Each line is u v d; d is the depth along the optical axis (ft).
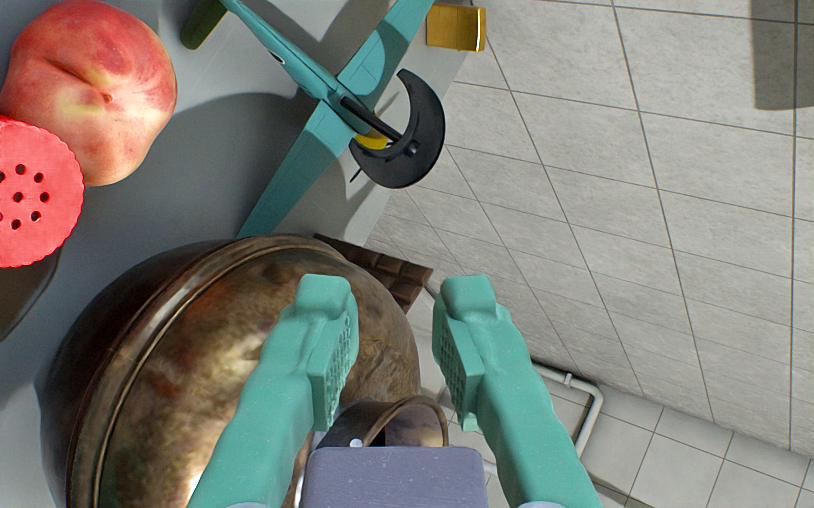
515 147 3.324
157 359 1.280
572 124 2.960
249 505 0.573
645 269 3.807
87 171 1.351
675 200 3.105
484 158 3.548
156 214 1.771
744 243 3.154
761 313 3.648
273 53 1.797
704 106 2.509
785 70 2.206
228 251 1.420
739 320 3.829
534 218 3.876
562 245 4.012
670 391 5.369
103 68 1.297
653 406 5.802
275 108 1.987
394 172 1.925
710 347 4.316
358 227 2.399
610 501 5.613
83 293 1.668
